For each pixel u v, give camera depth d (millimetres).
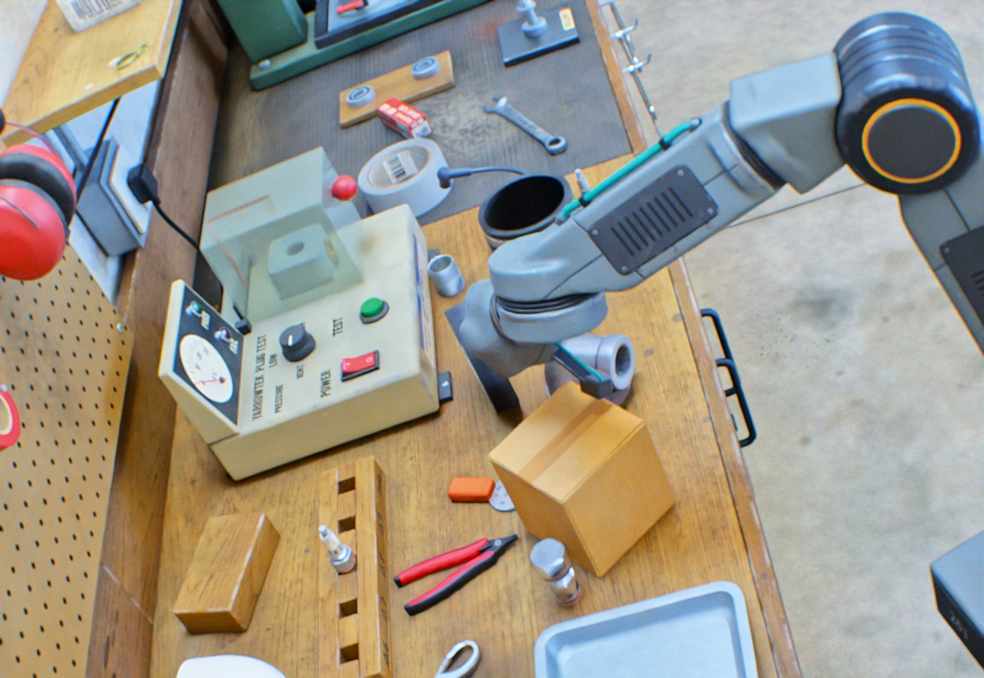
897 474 2336
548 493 1188
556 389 1365
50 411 1292
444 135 1818
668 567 1225
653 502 1247
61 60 1474
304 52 2079
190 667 1238
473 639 1257
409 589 1324
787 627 1142
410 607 1294
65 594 1222
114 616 1346
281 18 2061
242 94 2132
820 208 2843
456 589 1302
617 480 1204
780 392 2558
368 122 1918
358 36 2054
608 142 1671
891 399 2445
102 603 1330
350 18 2065
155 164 1802
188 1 2155
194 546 1479
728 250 2864
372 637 1262
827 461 2413
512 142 1746
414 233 1597
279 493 1481
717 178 946
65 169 1233
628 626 1188
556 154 1694
